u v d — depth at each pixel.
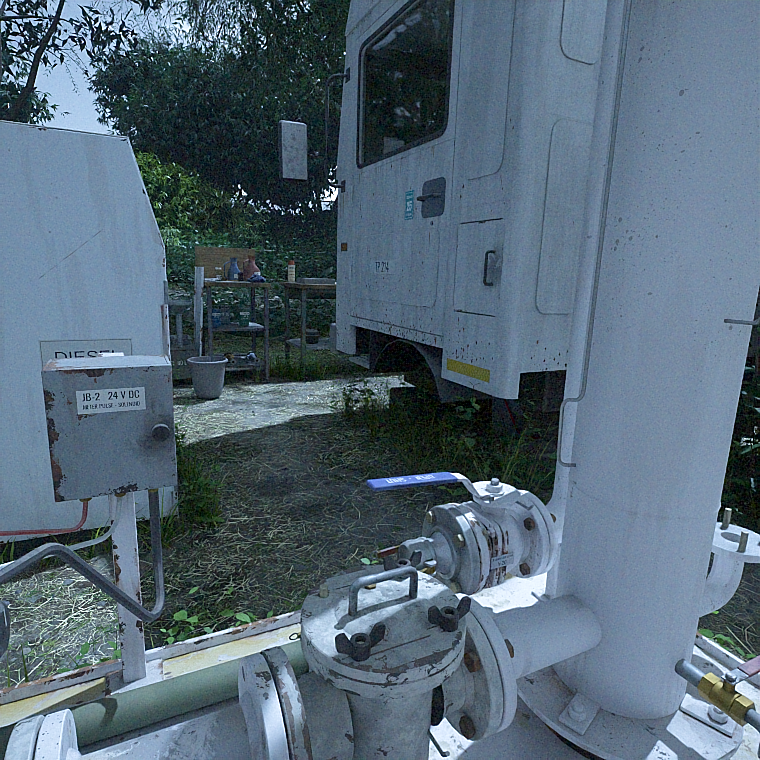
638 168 0.723
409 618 0.659
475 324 2.054
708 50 0.651
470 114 1.990
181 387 4.198
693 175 0.680
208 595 1.550
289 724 0.580
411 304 2.489
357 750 0.655
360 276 3.001
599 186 1.058
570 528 0.889
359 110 2.890
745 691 1.005
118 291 1.682
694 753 0.785
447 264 2.208
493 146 1.881
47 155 1.529
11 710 0.907
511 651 0.721
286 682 0.612
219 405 3.689
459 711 0.752
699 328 0.712
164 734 0.595
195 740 0.589
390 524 2.027
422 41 2.969
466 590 1.023
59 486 0.757
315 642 0.623
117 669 0.998
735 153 0.665
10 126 1.478
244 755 0.593
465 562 1.020
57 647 1.320
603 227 0.749
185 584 1.600
